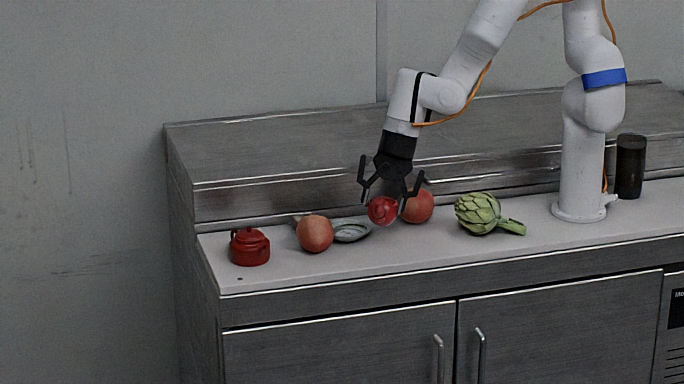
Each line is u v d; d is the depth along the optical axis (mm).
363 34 3059
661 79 3353
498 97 3145
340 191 2689
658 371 2784
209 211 2619
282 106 3067
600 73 2474
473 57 2530
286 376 2491
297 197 2665
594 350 2695
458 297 2555
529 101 3113
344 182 2684
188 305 2855
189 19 2920
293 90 3060
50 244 3021
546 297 2604
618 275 2643
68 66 2875
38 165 2940
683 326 2756
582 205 2662
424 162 2722
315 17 3008
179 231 2864
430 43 3119
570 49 2540
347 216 2712
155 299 3156
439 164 2735
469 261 2519
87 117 2934
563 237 2589
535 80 3241
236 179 2611
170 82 2962
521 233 2591
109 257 3078
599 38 2499
